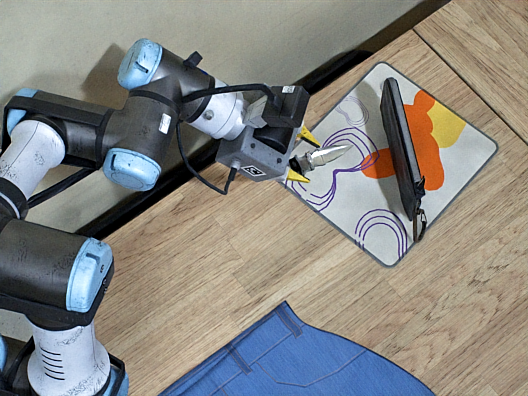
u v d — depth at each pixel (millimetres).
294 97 1155
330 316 1406
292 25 1549
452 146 1512
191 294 1422
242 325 1402
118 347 1391
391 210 1470
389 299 1415
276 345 1383
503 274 1428
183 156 1222
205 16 1371
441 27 1602
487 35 1595
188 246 1452
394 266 1434
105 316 1410
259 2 1434
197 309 1413
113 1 1214
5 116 1165
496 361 1376
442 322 1400
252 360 1374
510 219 1463
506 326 1397
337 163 1502
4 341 1183
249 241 1454
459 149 1509
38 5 1131
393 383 1361
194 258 1444
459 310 1407
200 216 1471
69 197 1503
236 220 1468
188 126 1577
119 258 1446
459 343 1387
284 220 1467
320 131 1525
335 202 1476
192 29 1374
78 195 1516
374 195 1480
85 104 1162
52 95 1170
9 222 1001
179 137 1227
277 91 1171
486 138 1516
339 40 1694
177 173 1581
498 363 1375
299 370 1370
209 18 1381
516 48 1584
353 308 1410
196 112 1196
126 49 1308
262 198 1482
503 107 1540
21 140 1115
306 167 1304
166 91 1163
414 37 1594
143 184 1149
